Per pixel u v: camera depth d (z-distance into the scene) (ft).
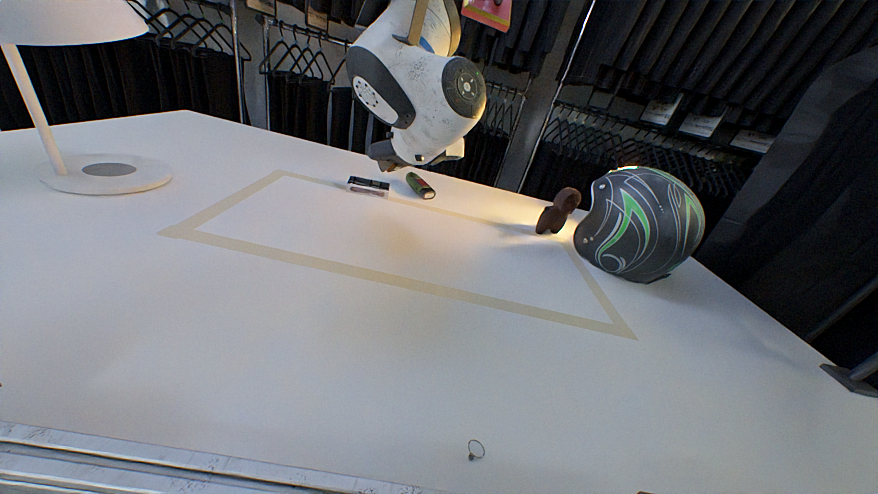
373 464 0.952
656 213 2.167
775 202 3.439
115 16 1.546
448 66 1.114
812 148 3.408
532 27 3.563
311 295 1.510
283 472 0.802
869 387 1.947
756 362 1.950
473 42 5.277
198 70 4.560
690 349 1.896
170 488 0.725
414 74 1.137
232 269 1.533
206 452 0.803
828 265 3.228
